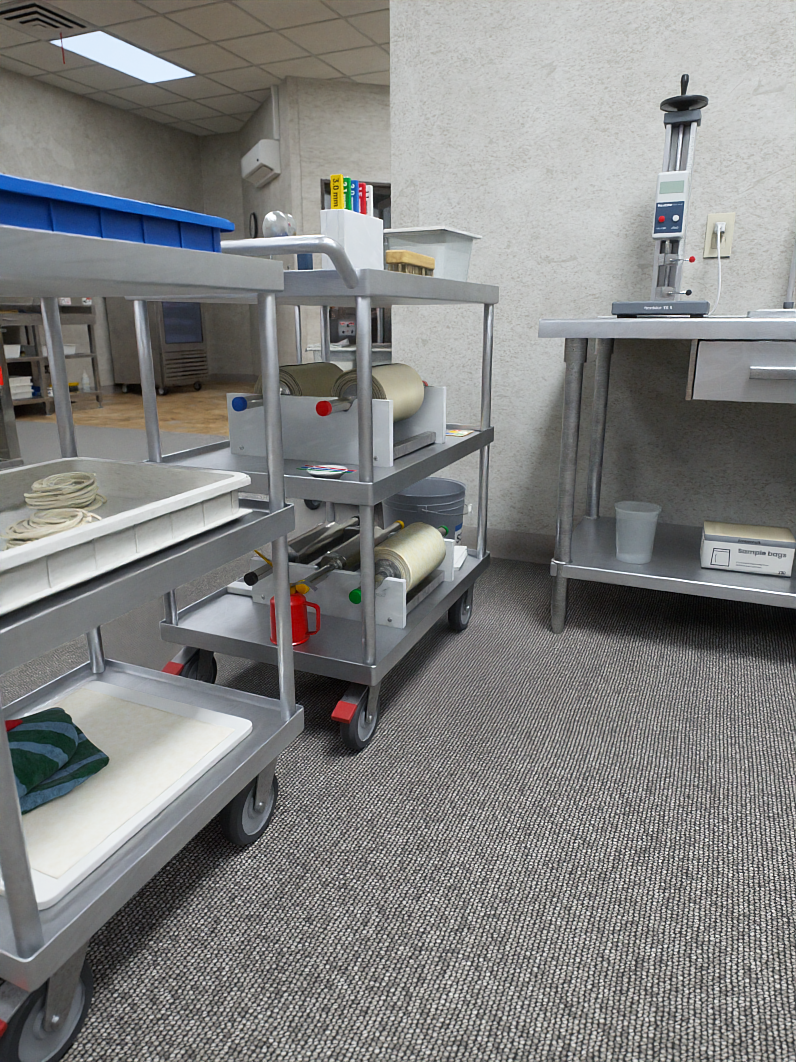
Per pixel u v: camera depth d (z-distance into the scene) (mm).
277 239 1066
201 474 1054
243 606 1599
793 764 1325
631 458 2222
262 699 1186
